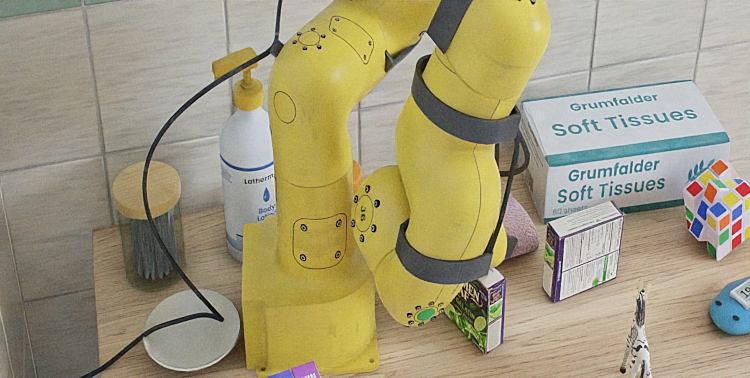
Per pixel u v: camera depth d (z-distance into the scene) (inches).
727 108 58.82
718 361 45.85
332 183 42.39
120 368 45.57
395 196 40.39
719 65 57.35
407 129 38.08
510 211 50.93
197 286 49.04
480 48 34.58
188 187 52.30
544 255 50.49
